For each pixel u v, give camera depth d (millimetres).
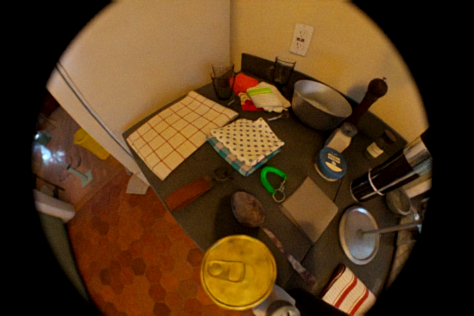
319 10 231
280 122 385
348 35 231
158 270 829
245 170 278
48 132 1799
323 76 377
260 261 119
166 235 988
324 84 381
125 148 469
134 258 855
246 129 341
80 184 1173
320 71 373
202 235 225
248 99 396
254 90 388
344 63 297
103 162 1354
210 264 117
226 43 488
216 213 247
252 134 332
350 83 323
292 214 240
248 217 241
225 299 98
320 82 386
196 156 316
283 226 234
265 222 239
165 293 736
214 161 309
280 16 318
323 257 197
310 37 311
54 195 928
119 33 213
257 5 327
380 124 305
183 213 245
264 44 439
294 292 159
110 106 325
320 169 278
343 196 261
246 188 275
